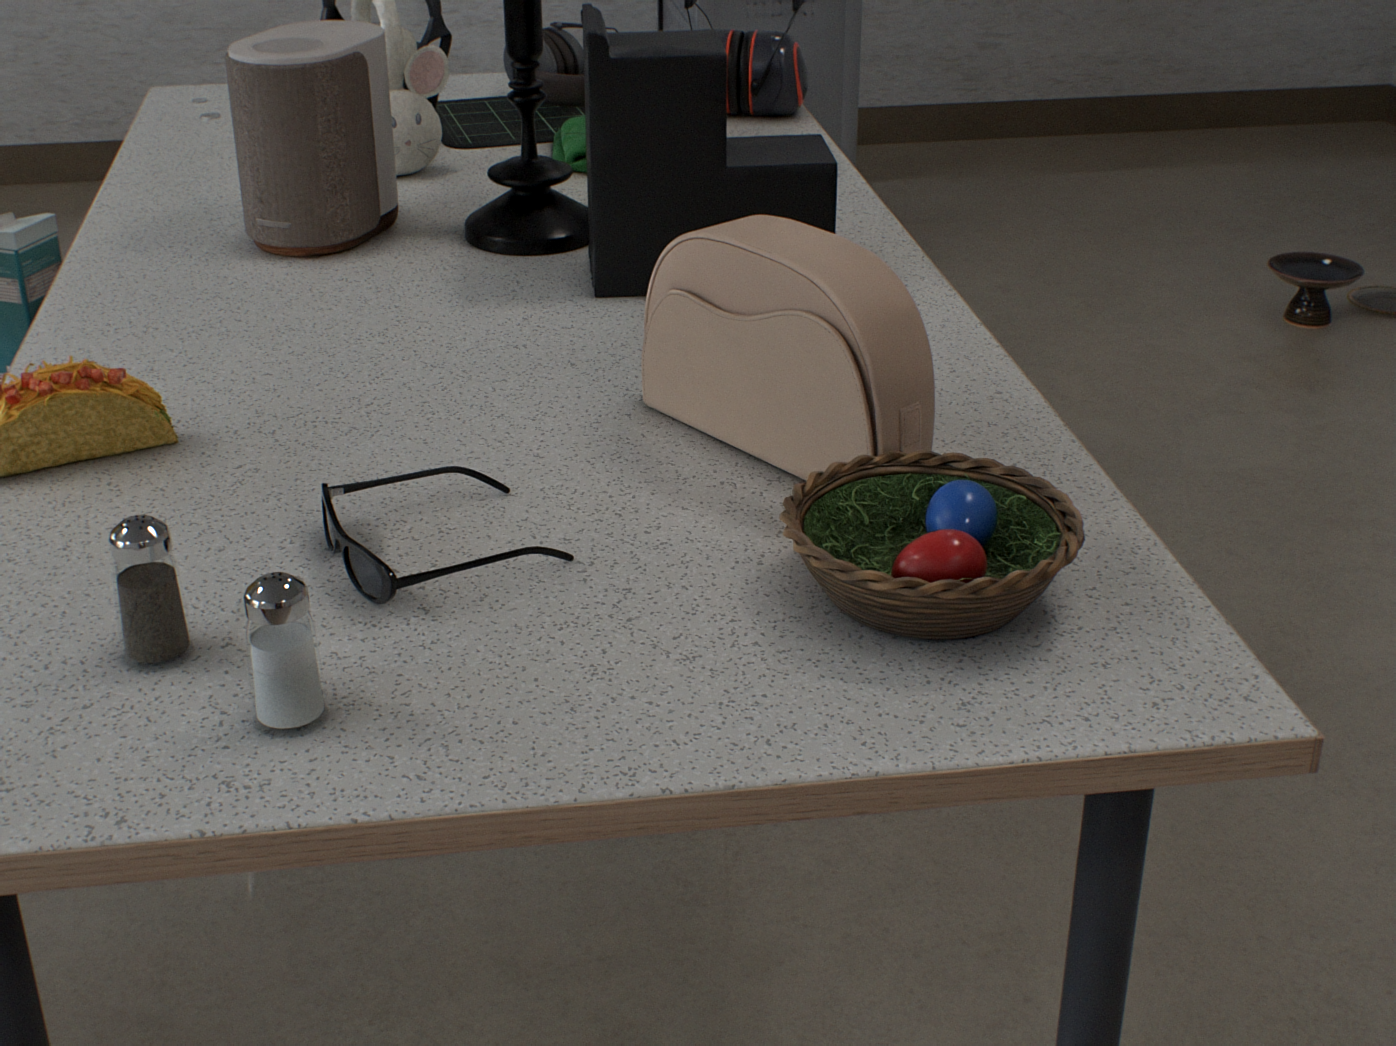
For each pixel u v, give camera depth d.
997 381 1.396
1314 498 2.856
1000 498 1.127
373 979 1.874
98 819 0.901
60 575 1.128
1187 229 4.078
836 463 1.136
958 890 1.996
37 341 1.488
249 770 0.937
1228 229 4.076
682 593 1.101
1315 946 1.908
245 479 1.250
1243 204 4.243
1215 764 0.958
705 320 1.255
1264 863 2.034
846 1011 1.826
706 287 1.252
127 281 1.619
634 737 0.962
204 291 1.594
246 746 0.957
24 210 4.279
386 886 2.010
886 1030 1.801
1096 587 1.104
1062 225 4.112
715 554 1.146
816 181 1.538
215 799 0.915
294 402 1.370
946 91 4.703
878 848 2.064
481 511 1.203
